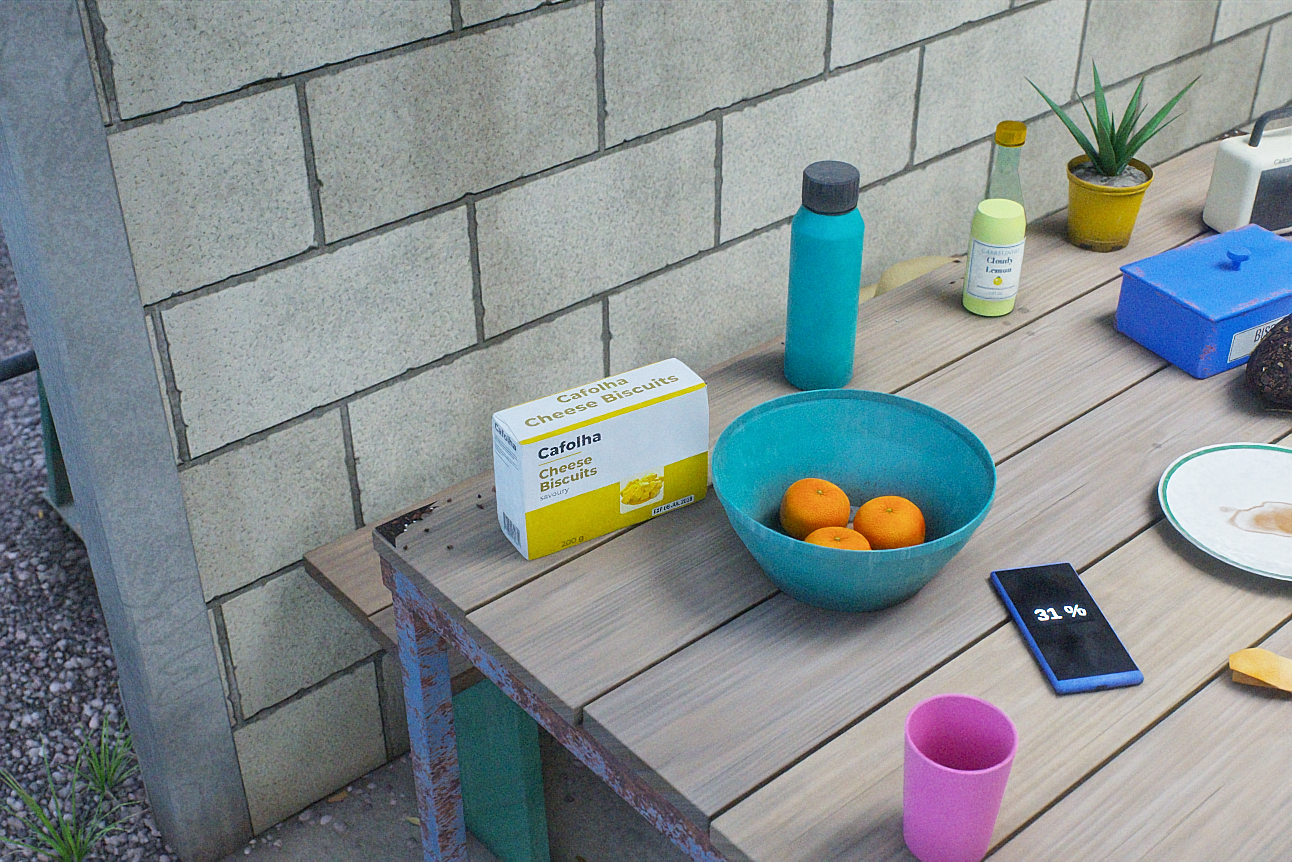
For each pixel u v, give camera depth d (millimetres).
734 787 1163
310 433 1849
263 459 1819
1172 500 1432
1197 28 2768
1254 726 1214
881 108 2286
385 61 1696
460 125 1799
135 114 1534
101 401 1642
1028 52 2466
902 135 2346
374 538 1423
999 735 1084
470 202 1857
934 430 1405
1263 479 1473
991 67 2419
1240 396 1605
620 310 2107
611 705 1235
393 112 1731
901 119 2328
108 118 1518
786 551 1261
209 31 1548
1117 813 1141
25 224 1518
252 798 2047
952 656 1287
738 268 2230
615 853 2061
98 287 1584
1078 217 1857
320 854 2062
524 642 1297
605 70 1907
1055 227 1923
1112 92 2676
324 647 2015
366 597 1812
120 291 1602
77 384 1615
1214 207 1890
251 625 1917
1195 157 2093
